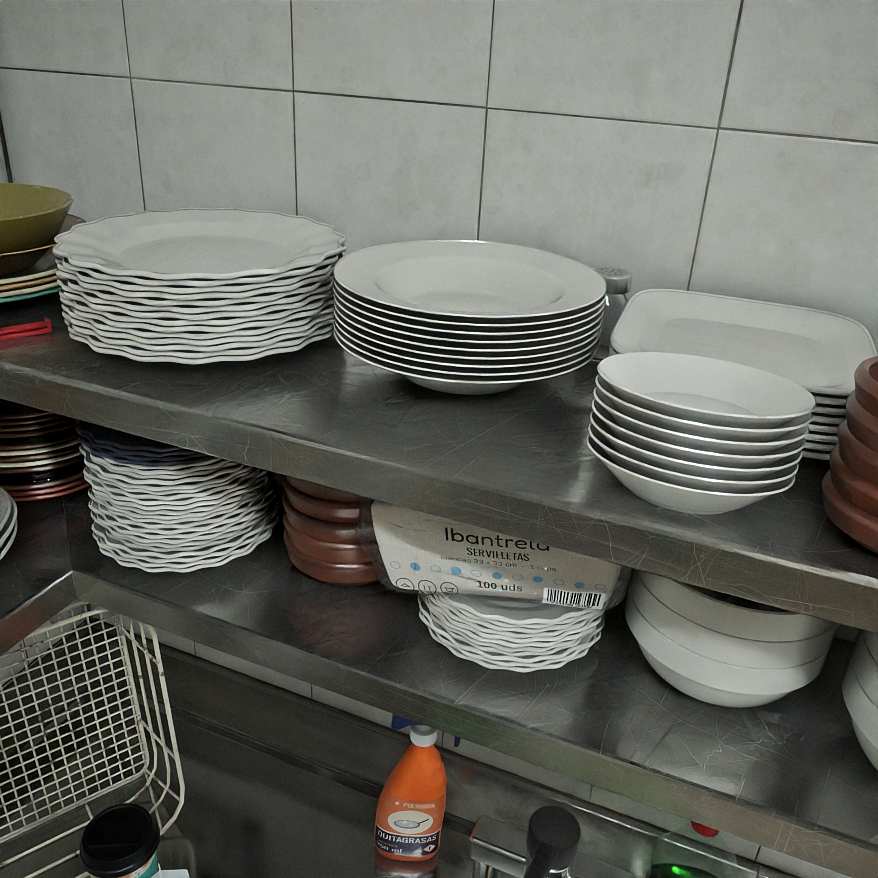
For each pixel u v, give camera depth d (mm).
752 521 507
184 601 815
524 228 771
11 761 1182
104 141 921
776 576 477
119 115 899
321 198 843
